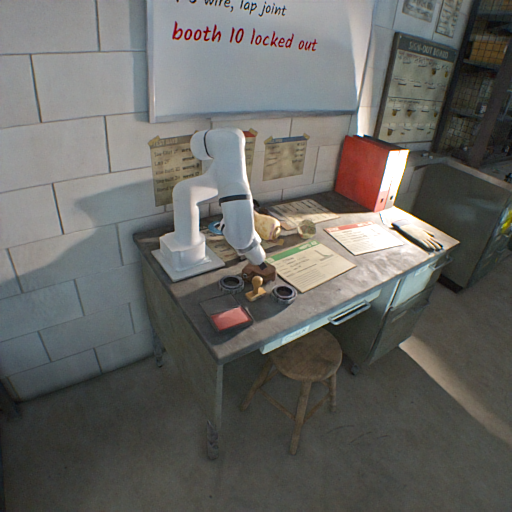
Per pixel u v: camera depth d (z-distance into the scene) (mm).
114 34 942
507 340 2015
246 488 1230
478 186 2070
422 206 2478
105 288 1394
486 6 1849
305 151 1636
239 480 1256
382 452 1382
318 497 1212
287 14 1201
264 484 1248
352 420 1519
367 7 1377
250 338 918
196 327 938
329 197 1782
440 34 1755
